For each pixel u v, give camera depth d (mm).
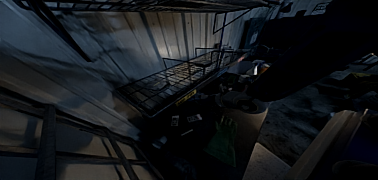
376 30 80
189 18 572
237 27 1113
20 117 208
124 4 252
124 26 372
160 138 1065
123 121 585
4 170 127
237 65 1501
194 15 587
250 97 202
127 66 451
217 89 892
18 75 260
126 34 389
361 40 87
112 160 280
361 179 172
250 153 438
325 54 109
